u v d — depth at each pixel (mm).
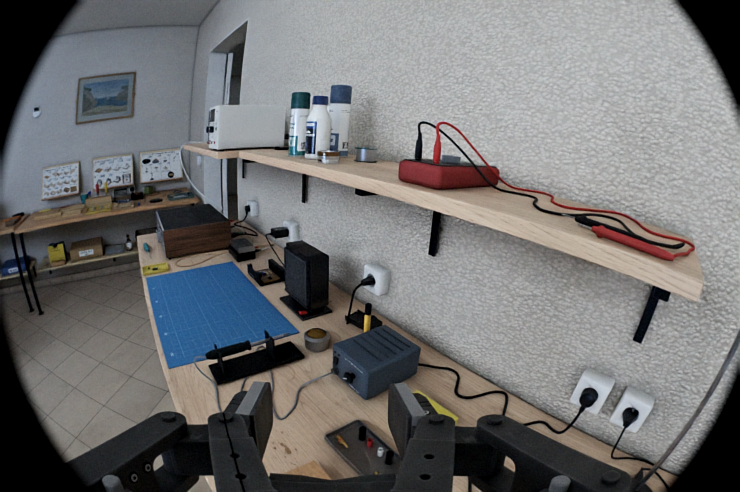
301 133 807
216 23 2095
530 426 571
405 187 479
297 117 791
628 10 357
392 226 915
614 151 459
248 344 685
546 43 504
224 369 642
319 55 1058
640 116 406
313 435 546
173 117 2801
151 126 2676
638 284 455
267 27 1362
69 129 2074
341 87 804
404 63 783
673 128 363
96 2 1356
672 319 402
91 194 2427
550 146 553
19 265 1636
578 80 478
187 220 1329
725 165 298
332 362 765
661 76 354
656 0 305
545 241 331
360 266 1052
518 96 580
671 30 307
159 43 2414
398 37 779
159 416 80
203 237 1294
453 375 741
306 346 804
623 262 265
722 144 295
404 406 113
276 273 1176
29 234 1988
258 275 1087
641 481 327
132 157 2610
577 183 525
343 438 530
